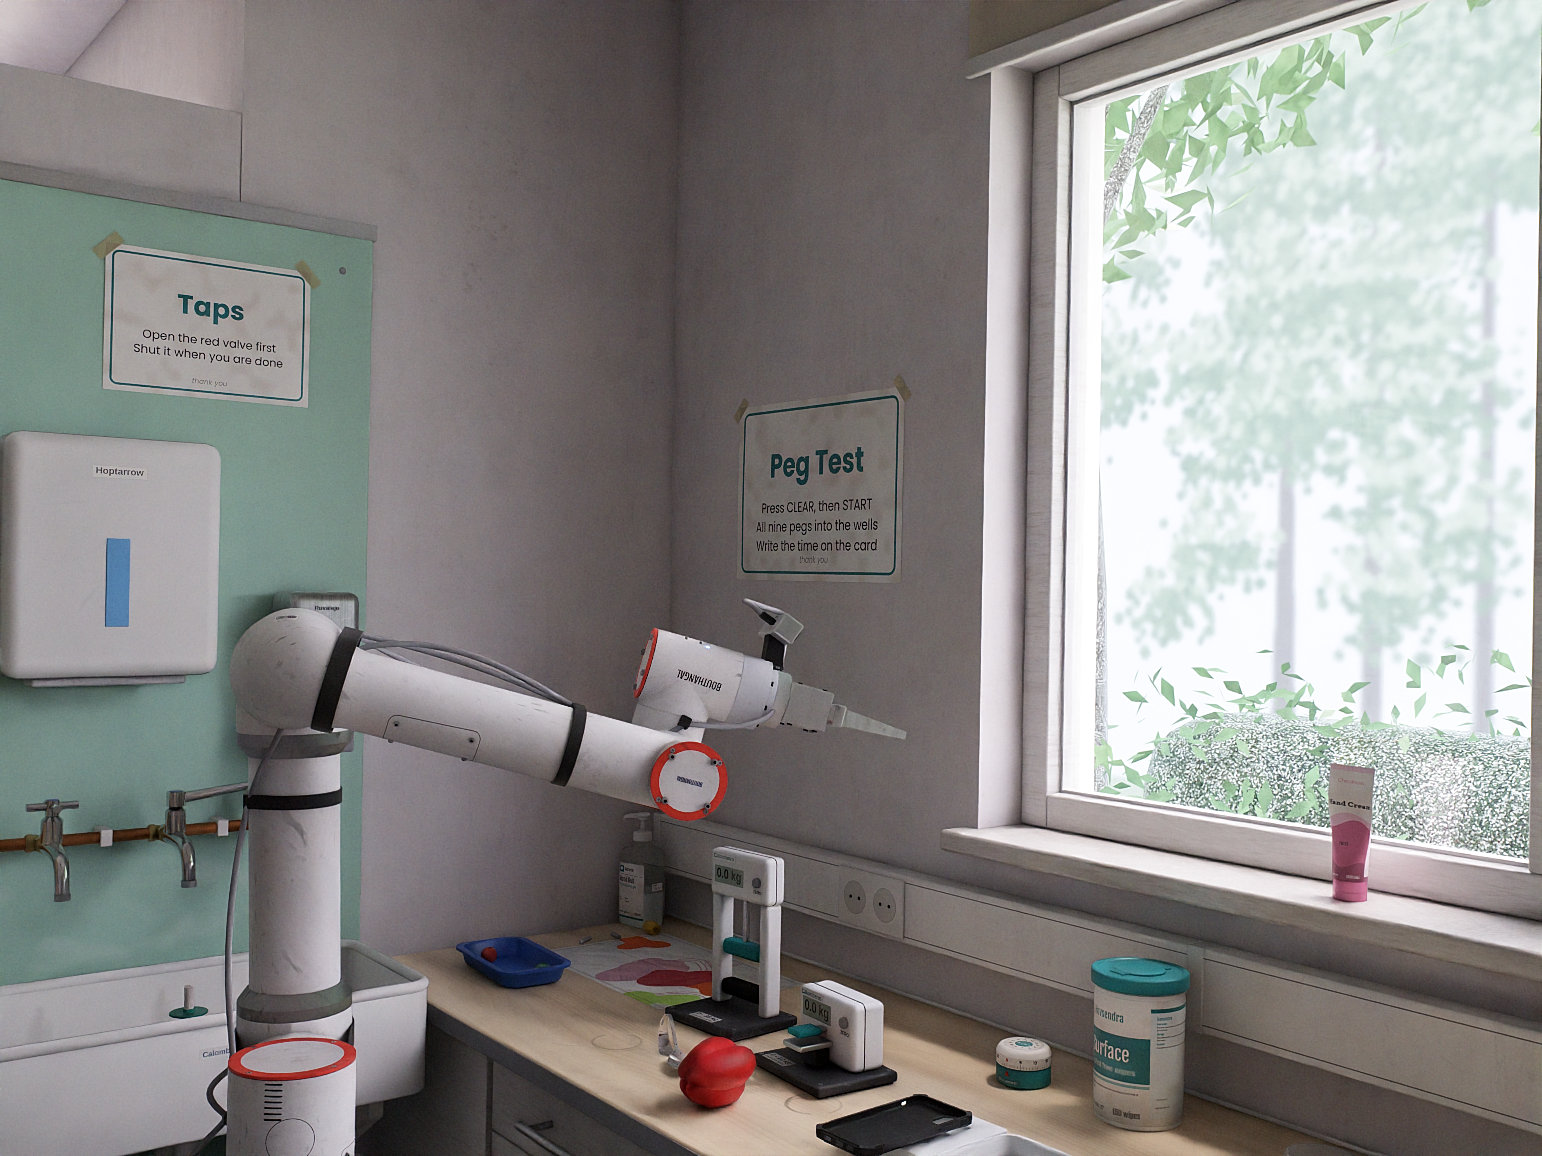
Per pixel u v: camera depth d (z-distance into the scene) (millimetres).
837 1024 1796
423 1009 2040
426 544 2406
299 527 2245
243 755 2195
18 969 2009
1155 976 1668
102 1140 1778
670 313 2699
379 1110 2028
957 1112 1583
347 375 2290
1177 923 1798
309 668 1356
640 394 2660
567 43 2562
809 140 2399
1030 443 2117
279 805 1468
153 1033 1811
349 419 2293
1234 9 1855
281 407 2227
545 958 2274
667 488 2698
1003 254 2093
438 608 2420
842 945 2299
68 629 1939
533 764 1419
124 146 2114
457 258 2436
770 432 2467
